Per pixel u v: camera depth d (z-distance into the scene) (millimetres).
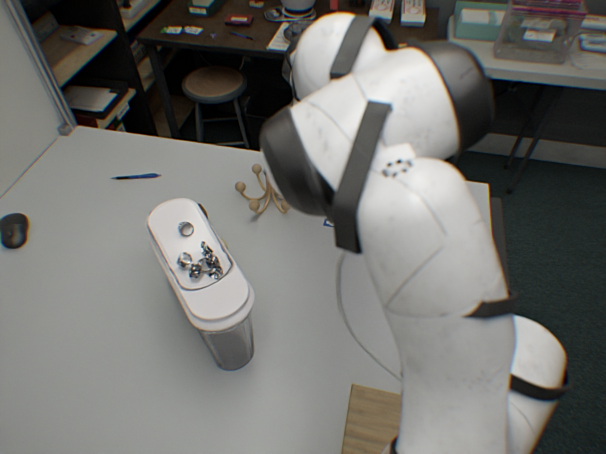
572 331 1785
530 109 2157
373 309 954
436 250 326
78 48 1784
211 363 878
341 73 411
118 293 989
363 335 914
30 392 844
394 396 820
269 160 392
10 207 1172
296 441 780
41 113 1288
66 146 1340
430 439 403
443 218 321
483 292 347
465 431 389
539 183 2356
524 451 421
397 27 1938
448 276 334
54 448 778
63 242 1089
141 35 1918
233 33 1908
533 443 435
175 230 782
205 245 750
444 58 365
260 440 782
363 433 778
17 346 907
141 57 2373
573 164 2453
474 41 1865
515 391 432
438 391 392
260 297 978
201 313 694
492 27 1814
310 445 776
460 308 346
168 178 1239
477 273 340
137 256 1058
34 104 1257
